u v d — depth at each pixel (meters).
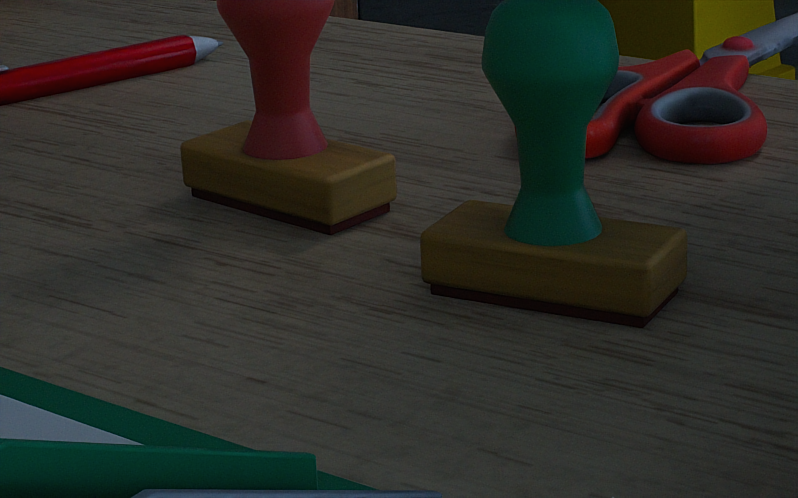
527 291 0.452
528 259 0.449
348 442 0.394
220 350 0.442
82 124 0.621
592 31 0.430
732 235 0.497
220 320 0.459
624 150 0.569
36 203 0.548
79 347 0.447
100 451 0.298
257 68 0.517
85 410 0.405
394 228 0.514
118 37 0.730
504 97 0.440
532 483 0.373
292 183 0.512
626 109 0.579
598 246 0.446
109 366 0.436
